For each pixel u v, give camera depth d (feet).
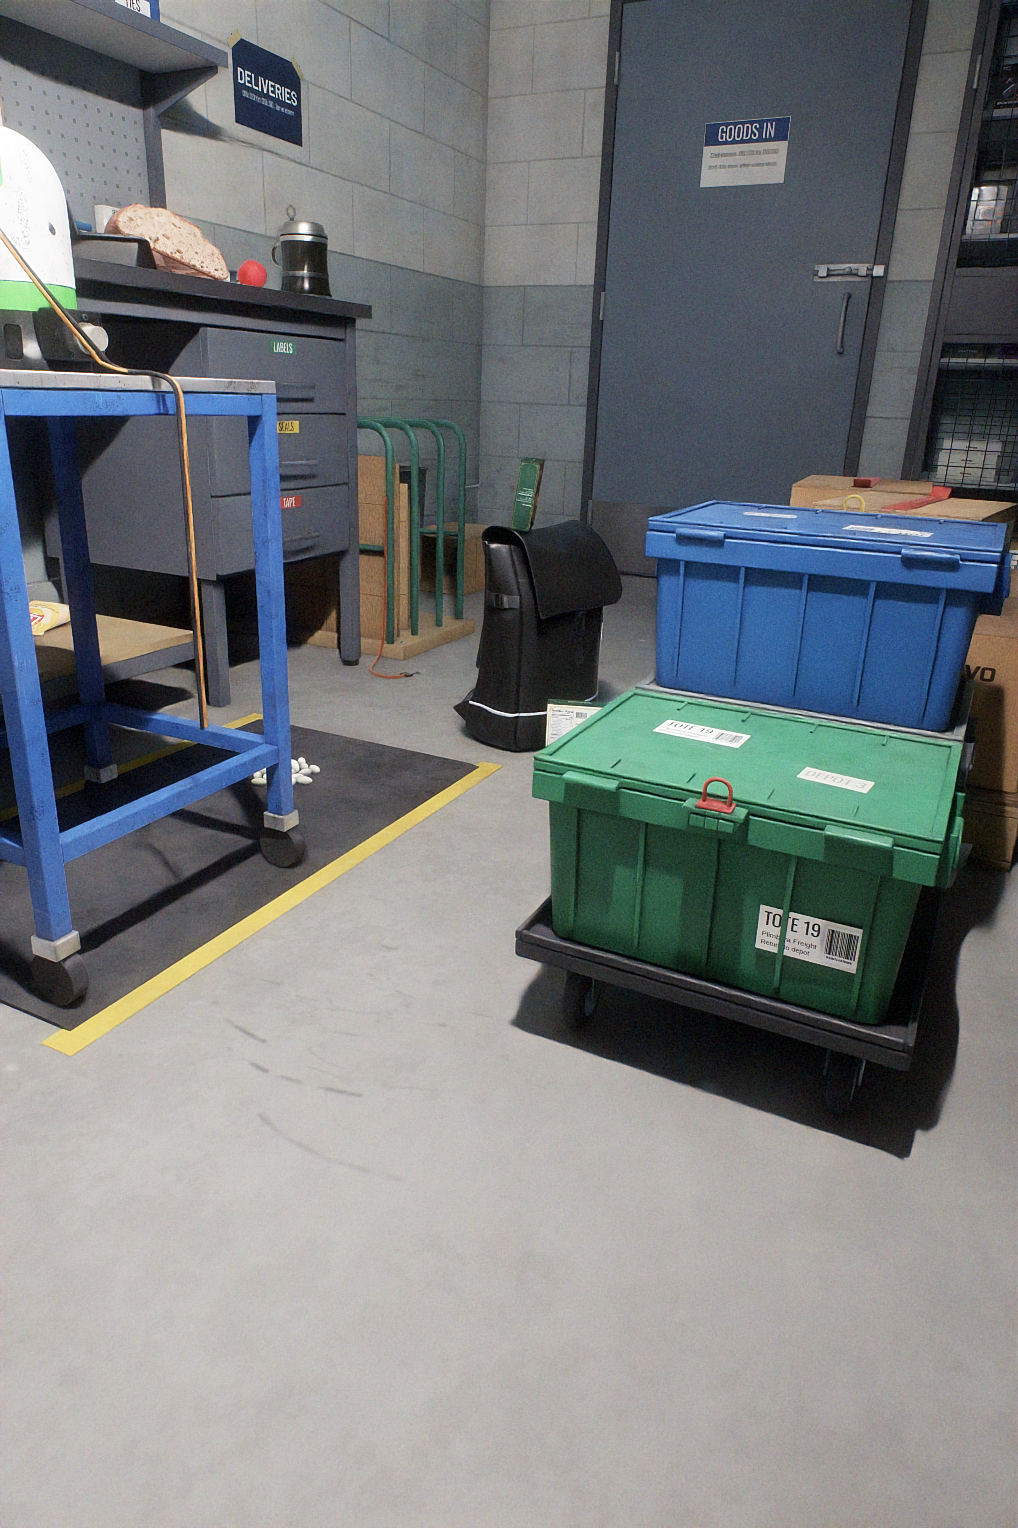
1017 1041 3.854
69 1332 2.537
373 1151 3.177
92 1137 3.192
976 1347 2.588
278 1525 2.125
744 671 4.038
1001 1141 3.322
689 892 3.292
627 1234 2.898
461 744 6.882
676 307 12.355
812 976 3.192
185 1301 2.635
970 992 4.168
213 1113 3.317
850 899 3.038
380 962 4.227
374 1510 2.160
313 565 9.219
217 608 7.240
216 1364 2.469
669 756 3.437
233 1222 2.889
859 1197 3.065
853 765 3.416
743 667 4.034
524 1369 2.485
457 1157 3.165
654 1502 2.196
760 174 11.499
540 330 13.257
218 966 4.154
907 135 10.748
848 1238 2.912
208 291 6.289
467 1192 3.028
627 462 13.213
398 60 10.916
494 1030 3.804
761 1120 3.379
